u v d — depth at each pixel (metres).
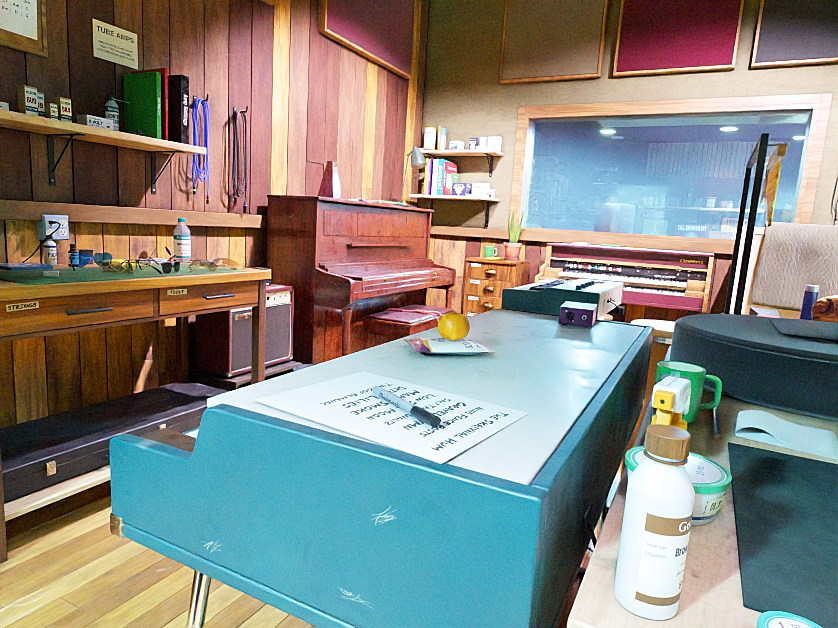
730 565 0.561
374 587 0.587
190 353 3.049
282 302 3.141
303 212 3.229
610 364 1.033
